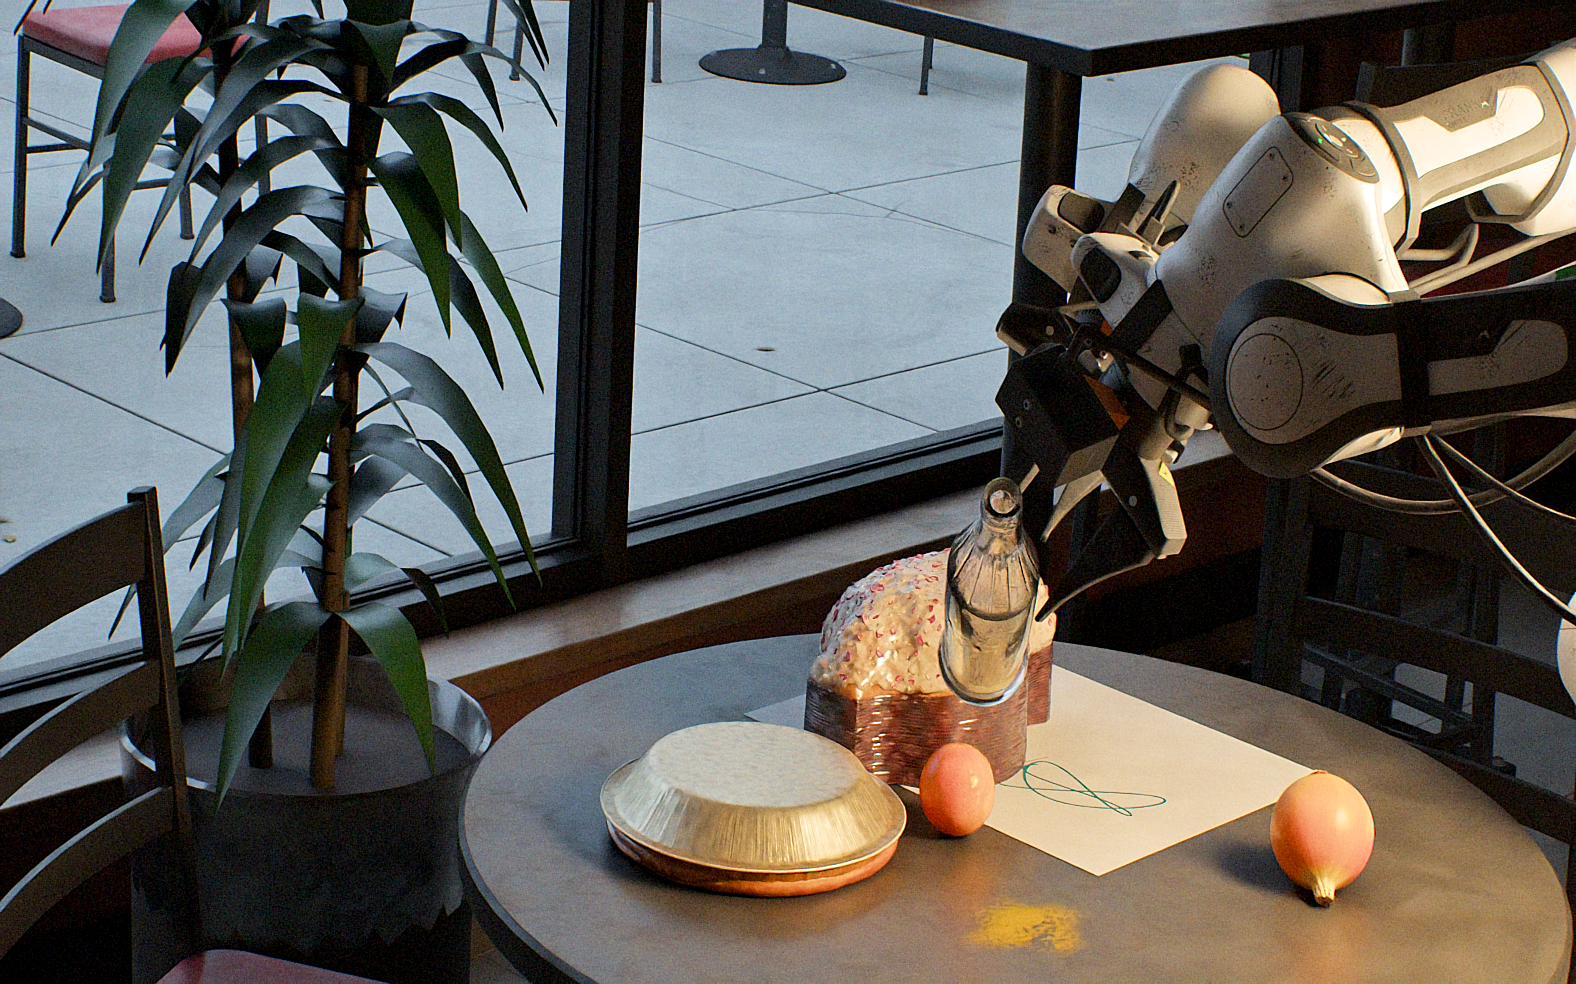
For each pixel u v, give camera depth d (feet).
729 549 15.996
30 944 13.368
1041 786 9.169
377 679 12.886
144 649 10.171
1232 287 6.955
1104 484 17.404
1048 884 8.575
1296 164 6.857
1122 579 18.239
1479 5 15.125
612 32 14.896
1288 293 6.632
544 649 14.621
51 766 13.068
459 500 11.761
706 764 8.658
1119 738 9.538
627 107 14.948
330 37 11.588
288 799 11.624
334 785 12.163
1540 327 6.414
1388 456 17.025
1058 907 8.449
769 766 8.675
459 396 11.572
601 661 14.854
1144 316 7.058
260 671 11.552
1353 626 11.345
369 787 12.168
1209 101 7.851
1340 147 6.918
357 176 11.450
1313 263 6.920
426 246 11.000
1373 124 7.616
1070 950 8.220
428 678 12.780
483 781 8.945
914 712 9.060
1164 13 14.046
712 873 8.371
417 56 11.538
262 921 11.769
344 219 11.506
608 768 9.086
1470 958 8.334
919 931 8.262
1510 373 6.441
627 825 8.534
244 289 11.880
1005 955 8.168
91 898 13.545
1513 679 11.029
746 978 7.954
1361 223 6.874
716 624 15.351
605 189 15.060
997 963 8.123
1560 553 10.903
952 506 16.887
